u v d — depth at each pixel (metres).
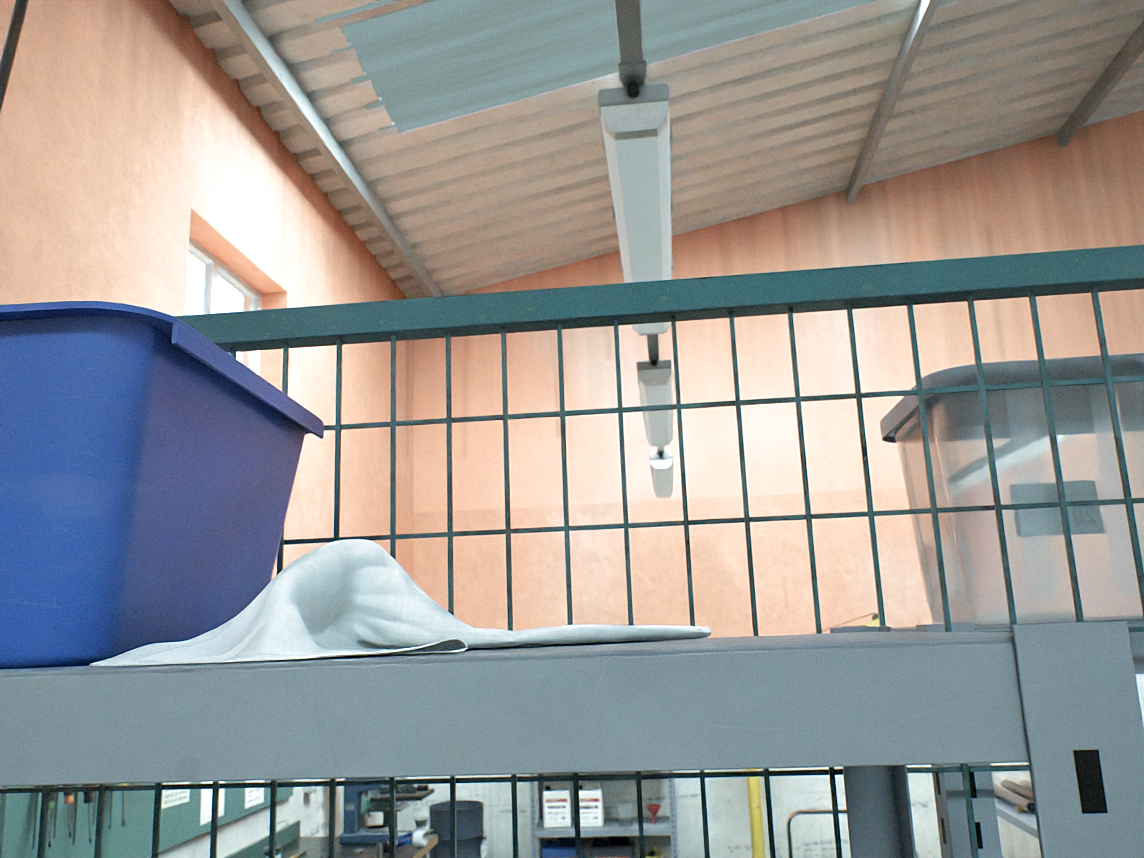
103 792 0.794
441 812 6.504
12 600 0.454
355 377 6.335
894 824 0.683
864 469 0.780
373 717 0.349
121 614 0.475
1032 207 7.551
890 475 7.236
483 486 7.563
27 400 0.460
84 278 3.381
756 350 7.552
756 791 6.497
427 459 7.660
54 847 3.007
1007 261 0.792
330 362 5.868
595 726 0.339
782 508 7.272
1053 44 6.272
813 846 6.755
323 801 5.332
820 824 6.780
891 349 7.437
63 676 0.365
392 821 0.763
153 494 0.494
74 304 0.450
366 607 0.505
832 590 7.107
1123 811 0.313
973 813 0.718
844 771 0.694
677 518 7.343
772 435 7.397
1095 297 0.789
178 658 0.403
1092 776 0.316
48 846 2.979
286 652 0.392
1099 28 6.215
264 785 0.783
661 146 1.851
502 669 0.347
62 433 0.458
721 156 6.691
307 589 0.463
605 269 7.833
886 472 7.244
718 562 7.240
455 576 7.437
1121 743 0.318
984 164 7.668
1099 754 0.318
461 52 4.957
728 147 6.593
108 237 3.546
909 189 7.693
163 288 3.922
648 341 3.387
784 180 7.314
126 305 0.456
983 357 7.346
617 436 7.529
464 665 0.349
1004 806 4.537
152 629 0.507
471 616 7.358
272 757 0.350
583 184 6.644
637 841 6.889
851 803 0.689
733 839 6.822
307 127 5.012
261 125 5.025
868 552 7.136
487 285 7.917
